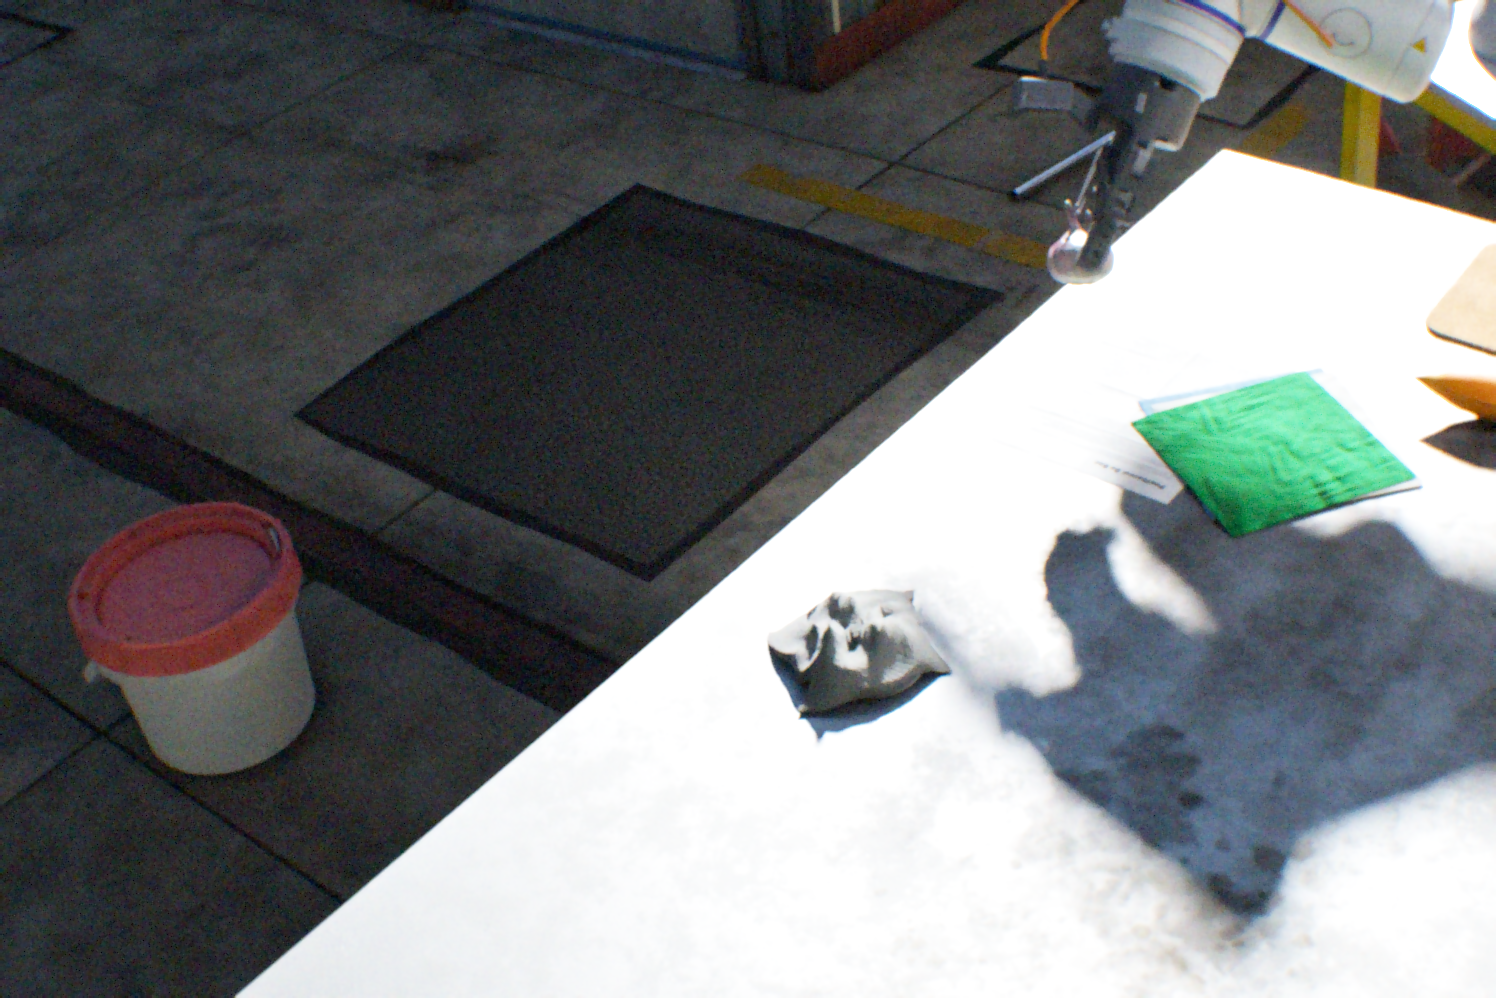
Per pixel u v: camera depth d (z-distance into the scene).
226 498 3.128
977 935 1.146
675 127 4.065
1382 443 1.485
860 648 1.338
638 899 1.202
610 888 1.212
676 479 3.027
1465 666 1.277
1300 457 1.484
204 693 2.489
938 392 3.141
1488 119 2.117
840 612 1.369
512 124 4.177
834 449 3.045
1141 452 1.518
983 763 1.263
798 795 1.259
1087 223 1.529
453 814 1.281
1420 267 1.698
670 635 1.406
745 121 4.051
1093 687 1.308
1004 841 1.205
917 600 1.405
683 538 2.902
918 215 3.628
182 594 2.538
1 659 2.860
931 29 4.345
